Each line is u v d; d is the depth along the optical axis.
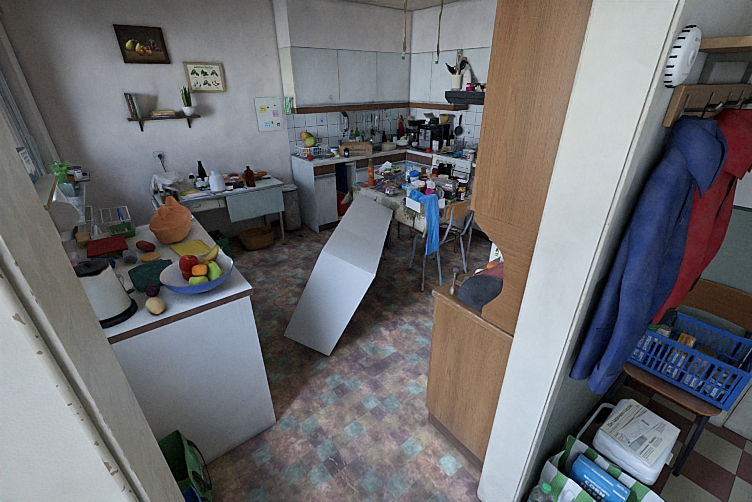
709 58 0.845
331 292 2.092
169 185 3.156
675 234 0.915
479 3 3.525
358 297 2.082
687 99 0.798
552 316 0.985
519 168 1.043
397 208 2.951
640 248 0.767
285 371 2.221
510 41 0.956
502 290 1.227
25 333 0.190
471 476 1.628
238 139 3.791
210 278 1.437
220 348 1.497
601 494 1.341
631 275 0.788
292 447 1.759
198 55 3.291
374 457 1.711
